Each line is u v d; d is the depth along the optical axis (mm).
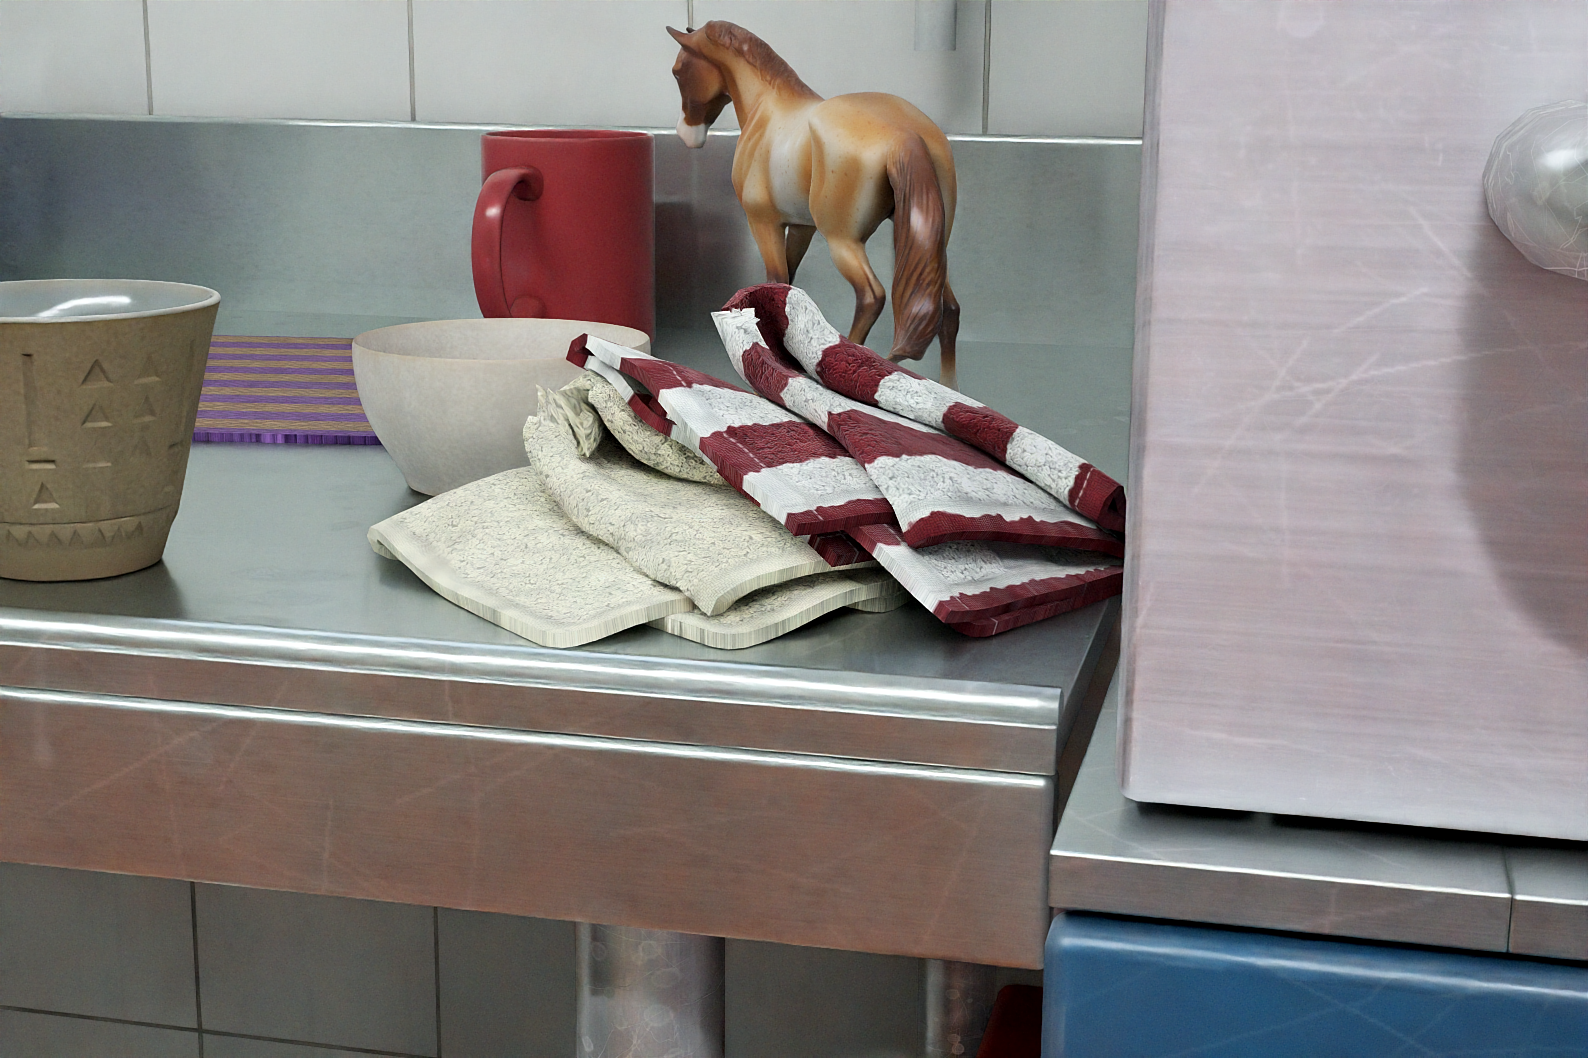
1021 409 922
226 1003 1319
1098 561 632
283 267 1191
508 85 1159
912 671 556
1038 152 1085
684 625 582
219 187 1190
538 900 552
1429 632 432
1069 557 628
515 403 717
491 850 552
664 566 594
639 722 538
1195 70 419
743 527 605
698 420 618
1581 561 422
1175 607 442
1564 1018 415
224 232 1194
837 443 620
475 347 805
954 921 528
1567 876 428
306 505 733
